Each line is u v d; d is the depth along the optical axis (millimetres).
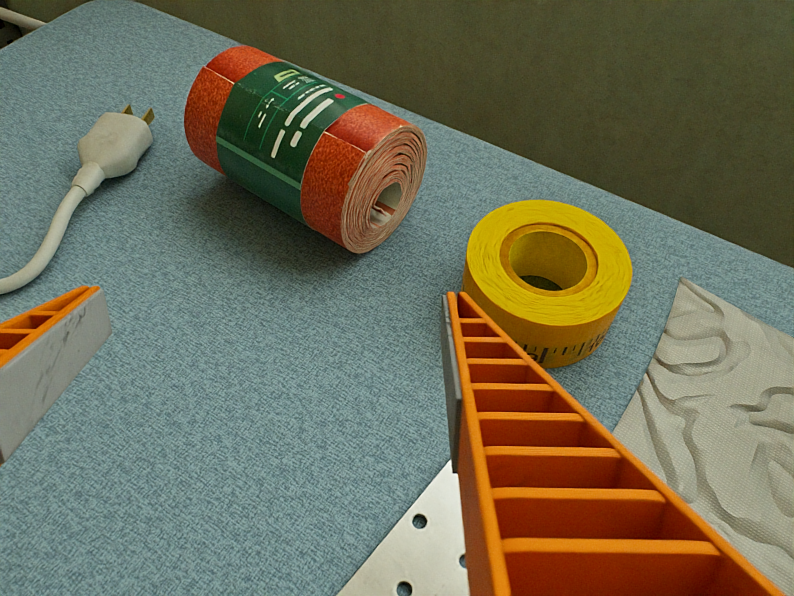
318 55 563
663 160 445
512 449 86
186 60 373
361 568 202
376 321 262
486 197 307
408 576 201
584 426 93
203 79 269
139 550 207
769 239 441
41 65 370
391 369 249
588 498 77
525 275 277
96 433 231
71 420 234
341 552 207
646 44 395
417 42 493
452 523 211
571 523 78
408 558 204
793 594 200
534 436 94
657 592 71
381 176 256
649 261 283
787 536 211
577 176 497
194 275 276
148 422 234
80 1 714
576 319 226
